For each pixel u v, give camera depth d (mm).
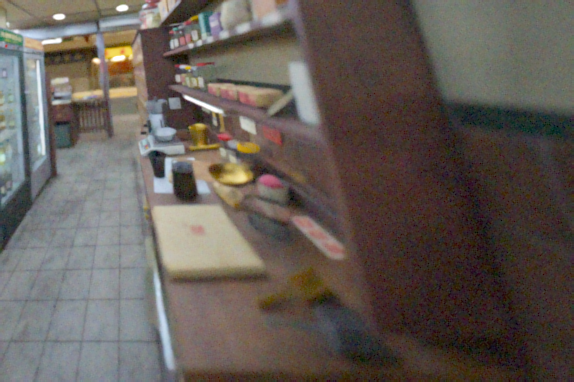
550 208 303
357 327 403
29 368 1010
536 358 329
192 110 1756
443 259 361
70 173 2958
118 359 1009
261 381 365
